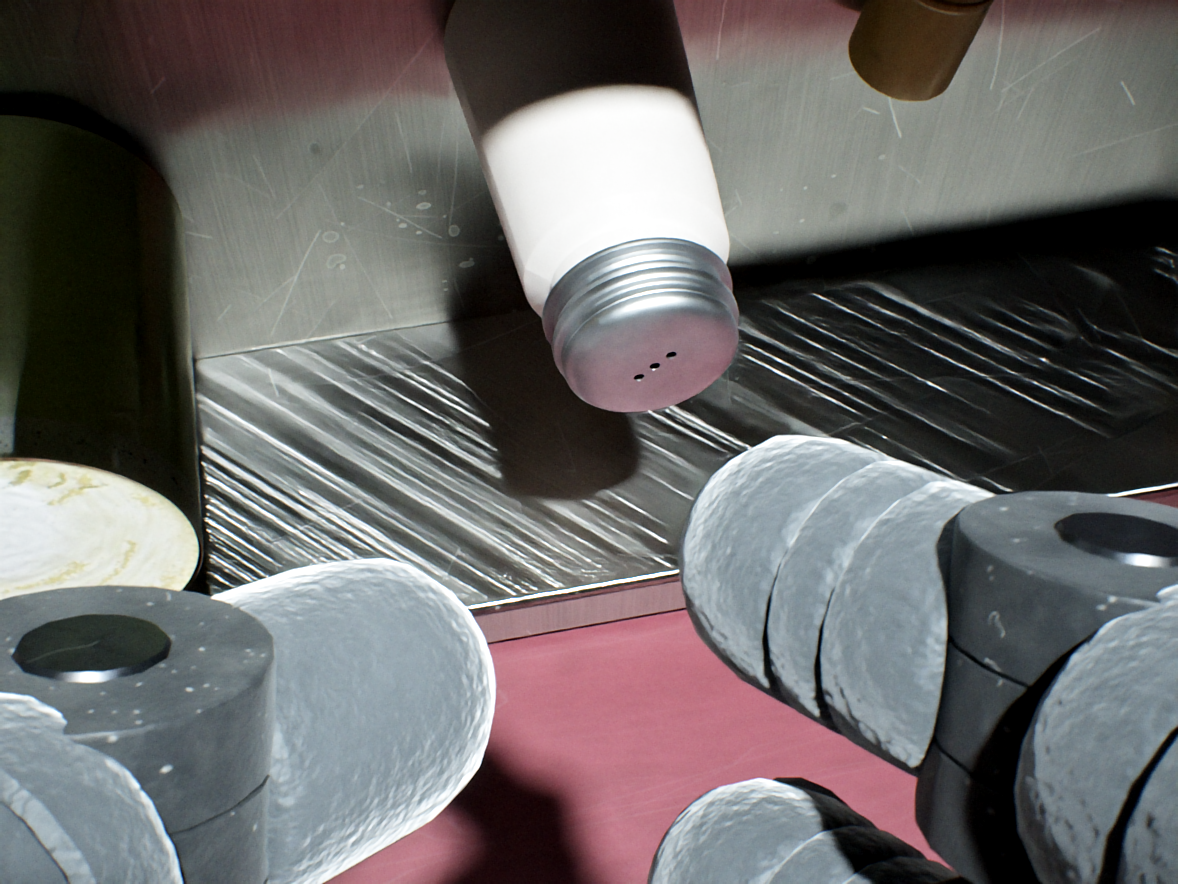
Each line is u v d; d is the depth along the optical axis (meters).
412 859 0.373
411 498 0.407
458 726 0.113
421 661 0.111
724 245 0.311
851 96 0.400
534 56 0.316
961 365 0.434
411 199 0.399
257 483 0.410
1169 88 0.422
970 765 0.091
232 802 0.094
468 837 0.377
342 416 0.423
